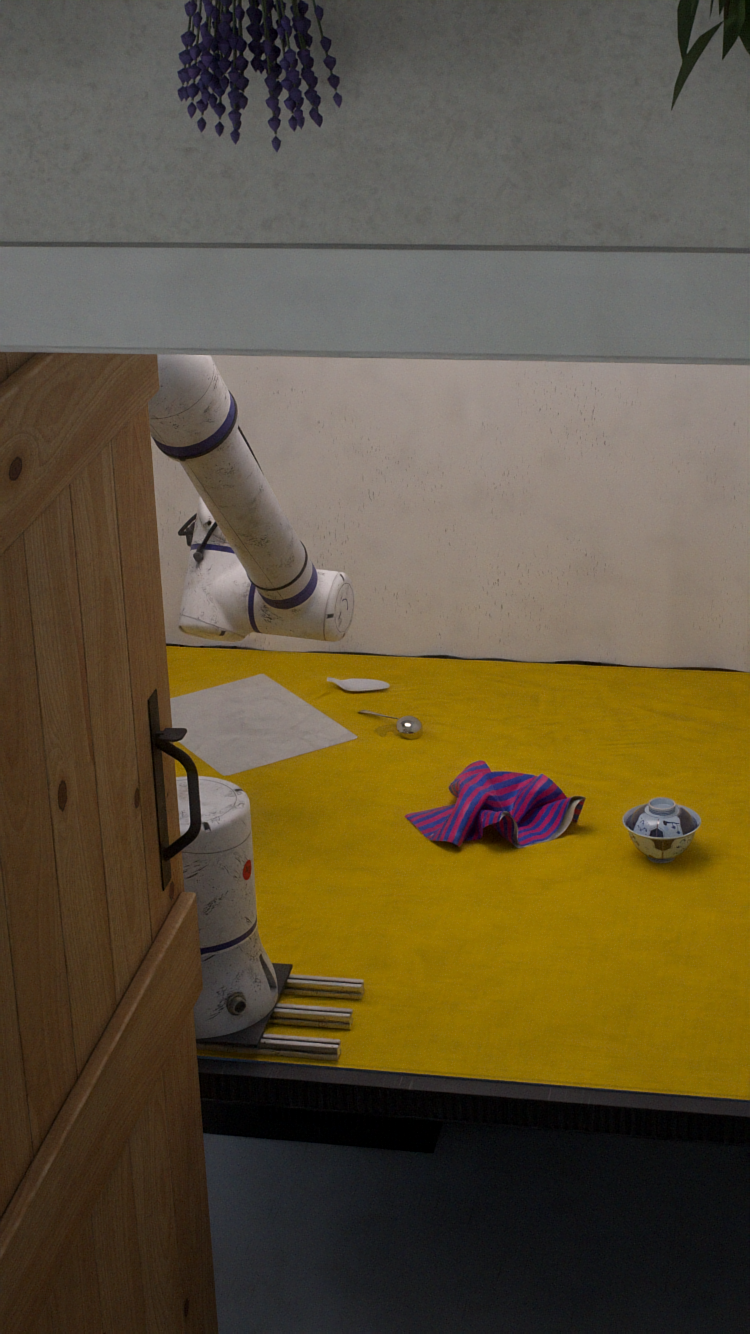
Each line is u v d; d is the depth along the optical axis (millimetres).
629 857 3383
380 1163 3595
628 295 1272
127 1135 2444
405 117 1266
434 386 3910
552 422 3887
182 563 4126
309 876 3365
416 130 1267
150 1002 2509
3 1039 2112
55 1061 2262
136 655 2472
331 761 3719
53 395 2110
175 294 1323
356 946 3175
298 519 4043
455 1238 3415
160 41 1276
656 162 1249
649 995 3031
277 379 3952
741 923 3194
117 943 2449
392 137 1271
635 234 1266
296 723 3855
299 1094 2893
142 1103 2495
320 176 1288
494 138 1261
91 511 2299
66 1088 2299
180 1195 2742
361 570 4066
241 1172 3586
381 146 1275
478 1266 3353
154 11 1270
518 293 1284
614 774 3638
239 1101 2915
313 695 3962
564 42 1234
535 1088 2847
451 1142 3640
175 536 4110
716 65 1223
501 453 3932
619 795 3570
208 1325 2900
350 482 4007
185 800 2909
